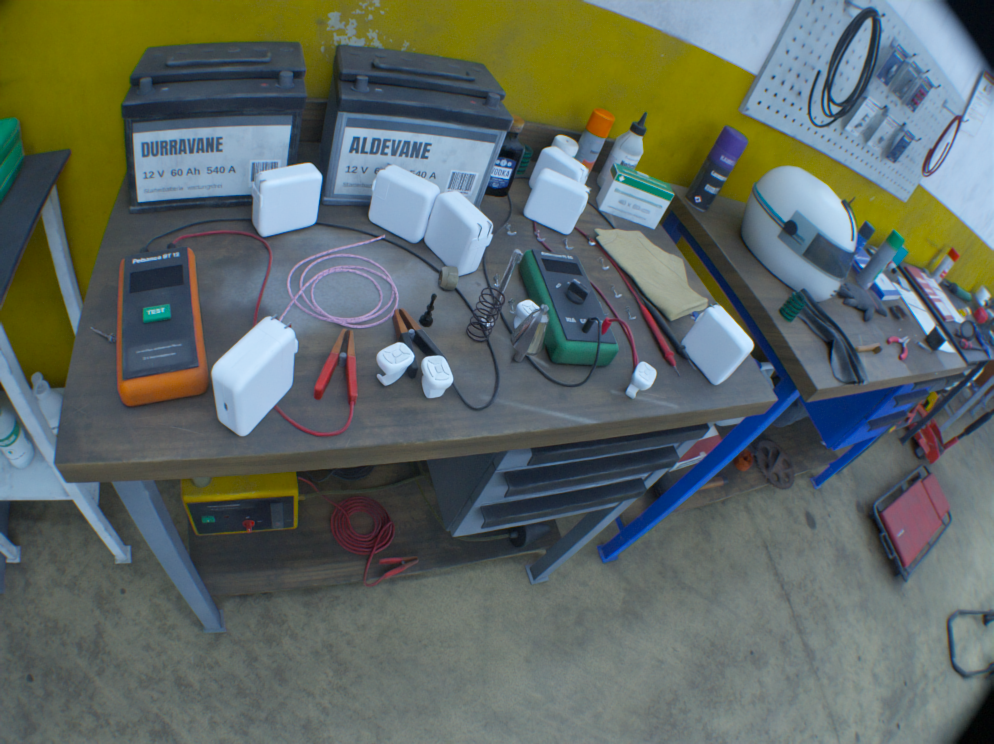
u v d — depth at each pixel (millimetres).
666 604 1462
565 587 1423
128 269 514
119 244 582
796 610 1553
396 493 1291
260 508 1020
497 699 1177
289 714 1020
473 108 677
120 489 529
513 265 598
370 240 704
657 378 701
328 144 709
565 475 782
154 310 485
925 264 1896
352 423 529
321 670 1112
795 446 1839
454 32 767
